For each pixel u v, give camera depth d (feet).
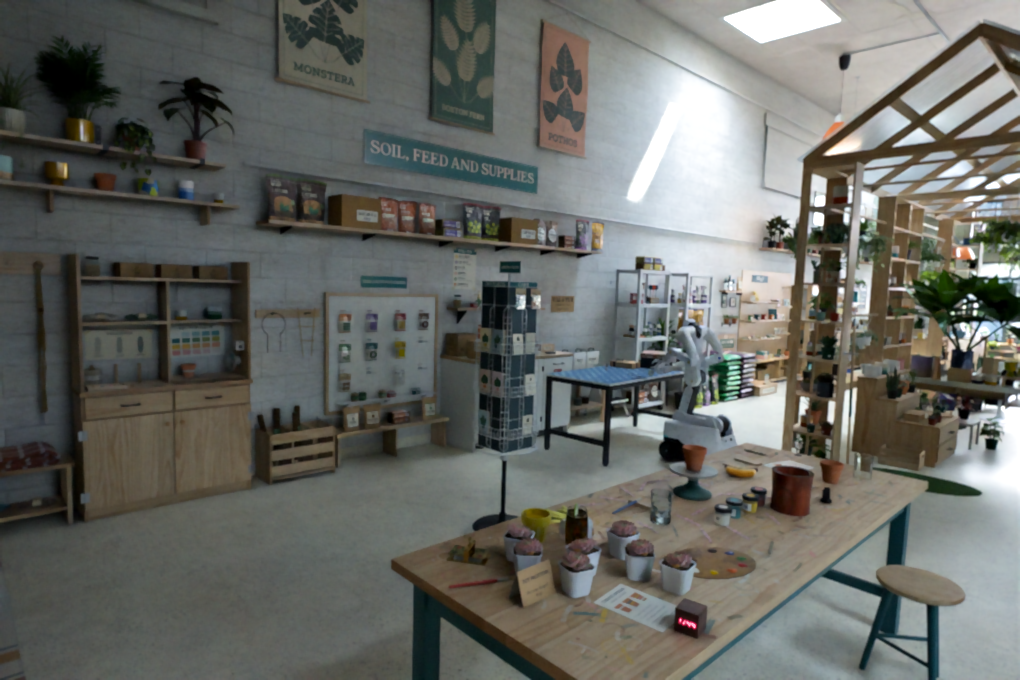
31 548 11.724
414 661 6.343
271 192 15.528
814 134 39.225
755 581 6.041
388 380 18.966
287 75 15.977
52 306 13.127
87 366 13.656
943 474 18.590
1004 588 11.352
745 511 7.912
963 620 10.174
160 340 14.520
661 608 5.464
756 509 7.912
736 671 8.613
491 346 12.661
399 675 8.292
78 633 9.021
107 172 13.579
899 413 20.219
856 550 12.837
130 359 14.216
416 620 6.282
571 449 20.099
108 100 13.470
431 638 6.261
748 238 34.407
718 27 27.996
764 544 6.937
